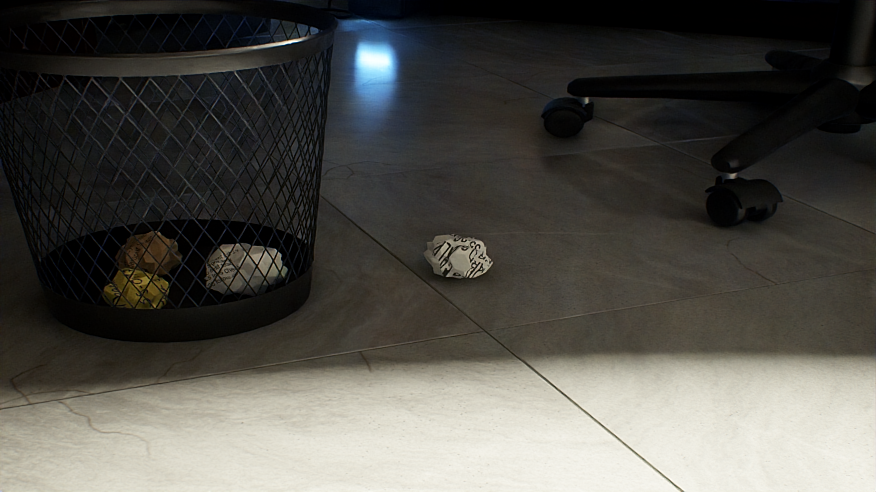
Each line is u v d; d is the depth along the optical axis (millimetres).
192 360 923
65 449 795
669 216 1255
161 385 883
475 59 2013
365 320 996
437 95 1764
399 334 971
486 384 889
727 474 772
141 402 858
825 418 844
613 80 1497
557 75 1899
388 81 1850
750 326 991
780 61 1631
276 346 947
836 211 1274
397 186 1345
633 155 1471
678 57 2043
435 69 1936
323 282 1074
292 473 769
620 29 2291
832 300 1045
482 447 802
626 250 1158
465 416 842
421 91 1788
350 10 2401
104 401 859
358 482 759
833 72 1390
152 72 812
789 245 1175
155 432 817
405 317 1003
